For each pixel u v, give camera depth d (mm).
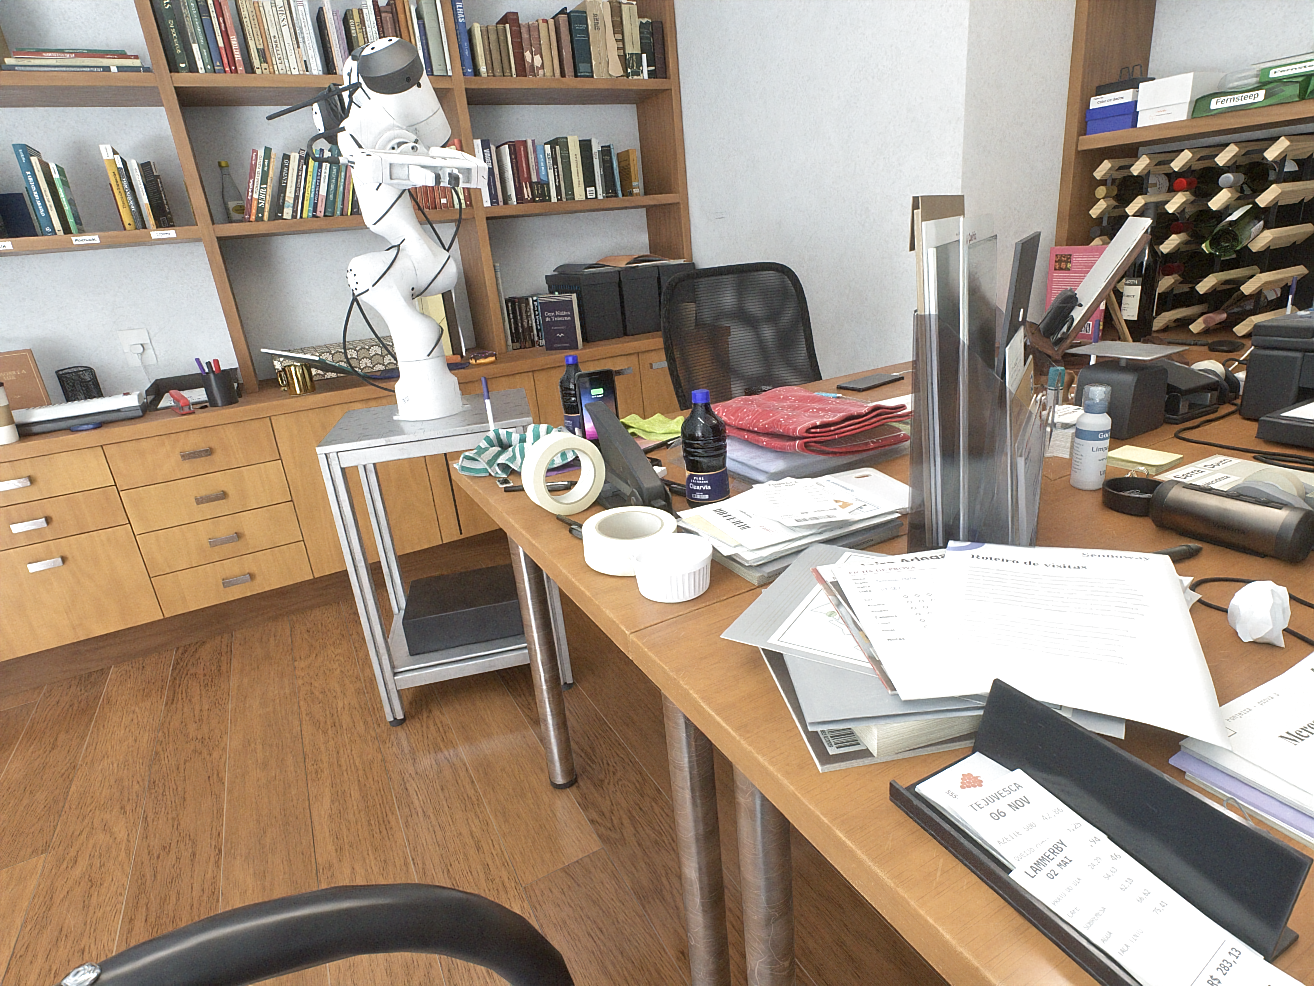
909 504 945
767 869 745
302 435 2269
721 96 2617
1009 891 395
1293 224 1827
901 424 1262
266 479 2251
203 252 2474
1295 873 346
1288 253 1808
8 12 2104
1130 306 1862
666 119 2890
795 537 798
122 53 2048
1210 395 1194
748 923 788
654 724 1726
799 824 496
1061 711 492
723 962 985
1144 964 352
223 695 2011
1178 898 384
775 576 784
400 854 1419
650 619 728
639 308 2883
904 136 1965
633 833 1417
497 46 2484
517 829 1453
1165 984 343
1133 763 413
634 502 942
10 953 1284
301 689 2005
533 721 1778
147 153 2336
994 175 1898
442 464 2507
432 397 1712
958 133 1820
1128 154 2085
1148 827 404
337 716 1870
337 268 2683
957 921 392
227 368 2594
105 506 2067
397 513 2475
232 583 2256
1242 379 1284
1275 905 352
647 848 1379
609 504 1017
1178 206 1851
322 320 2702
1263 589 592
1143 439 1116
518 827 1458
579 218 3077
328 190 2355
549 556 898
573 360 1335
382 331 2813
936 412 725
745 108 2517
